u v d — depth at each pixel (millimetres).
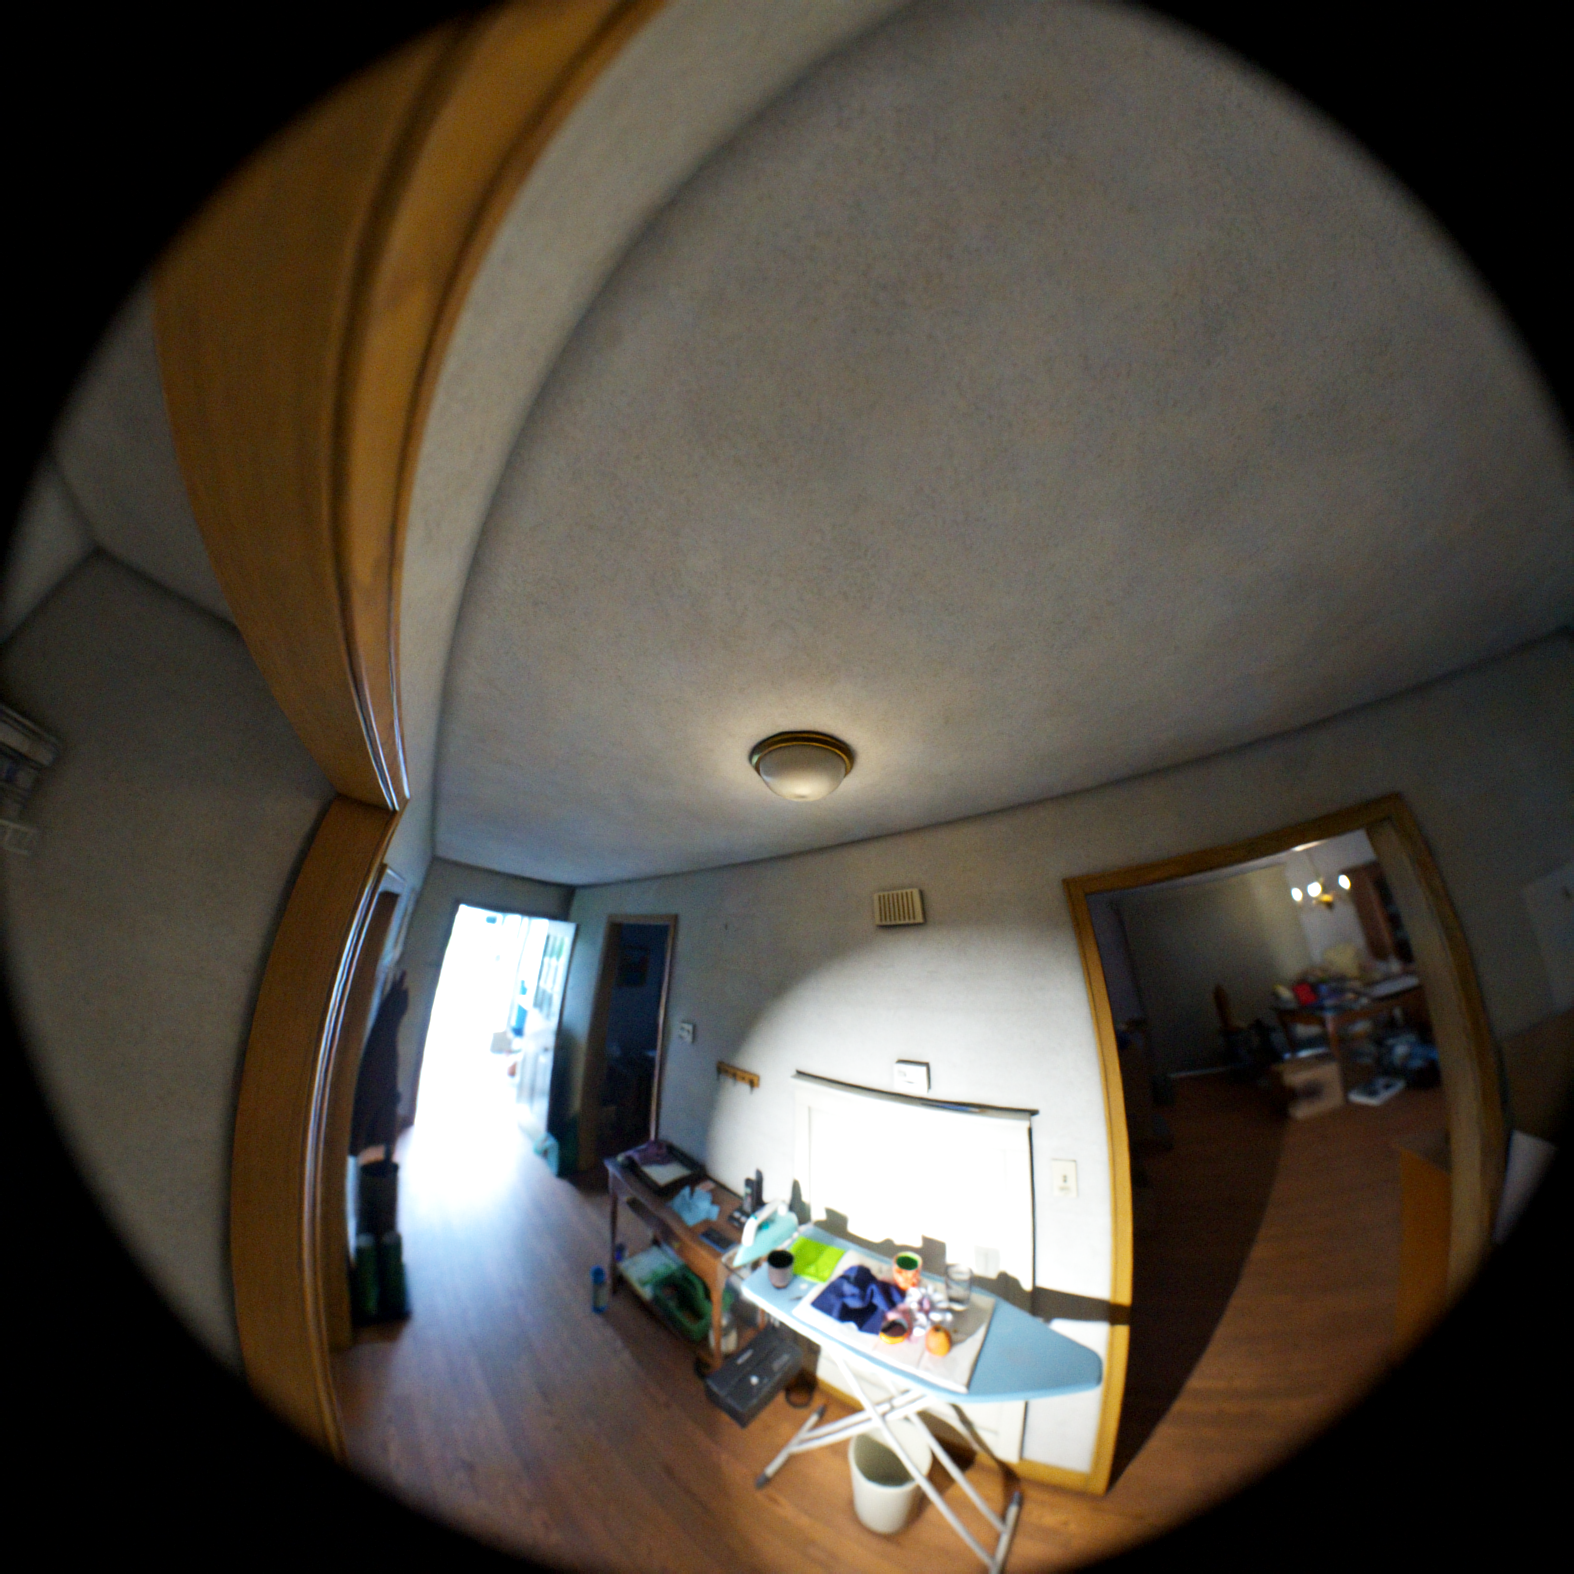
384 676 250
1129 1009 3072
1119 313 142
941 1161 790
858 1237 775
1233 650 449
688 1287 794
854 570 406
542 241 76
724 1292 800
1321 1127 850
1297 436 158
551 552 356
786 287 163
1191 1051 2423
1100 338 163
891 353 206
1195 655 477
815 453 286
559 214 66
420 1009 1918
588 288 137
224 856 256
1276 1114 1211
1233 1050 2005
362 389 61
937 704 649
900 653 533
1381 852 435
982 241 123
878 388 232
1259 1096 1498
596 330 174
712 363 211
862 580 419
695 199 103
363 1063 769
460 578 342
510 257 72
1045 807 1089
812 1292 541
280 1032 254
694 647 519
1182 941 2940
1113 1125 600
